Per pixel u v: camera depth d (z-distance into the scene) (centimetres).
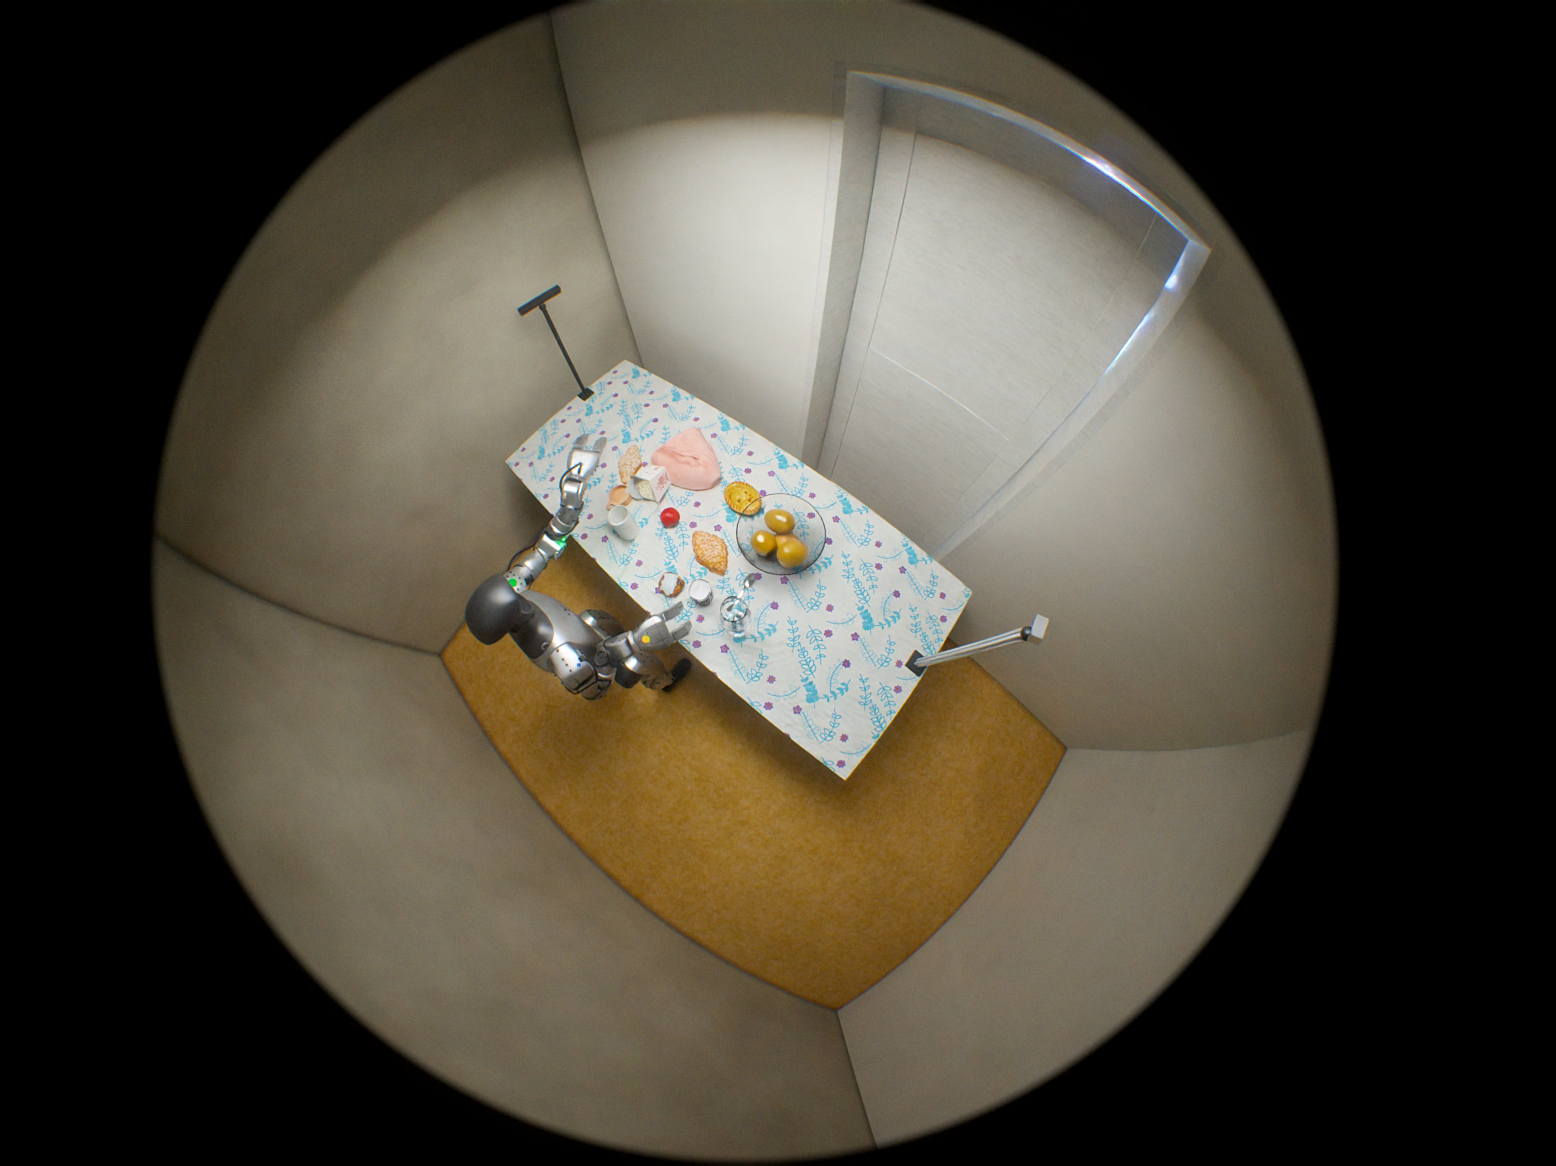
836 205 54.8
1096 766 117.1
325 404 57.9
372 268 42.3
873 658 101.0
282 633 61.3
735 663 102.2
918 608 105.3
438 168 30.9
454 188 43.2
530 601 77.9
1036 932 66.9
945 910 124.7
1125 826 70.3
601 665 85.8
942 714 166.9
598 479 124.9
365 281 43.5
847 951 120.9
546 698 176.6
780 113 35.2
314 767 46.6
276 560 59.1
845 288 85.7
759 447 126.5
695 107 38.8
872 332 99.9
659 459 117.0
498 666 182.7
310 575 79.8
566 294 118.0
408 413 94.7
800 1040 67.9
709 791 159.9
